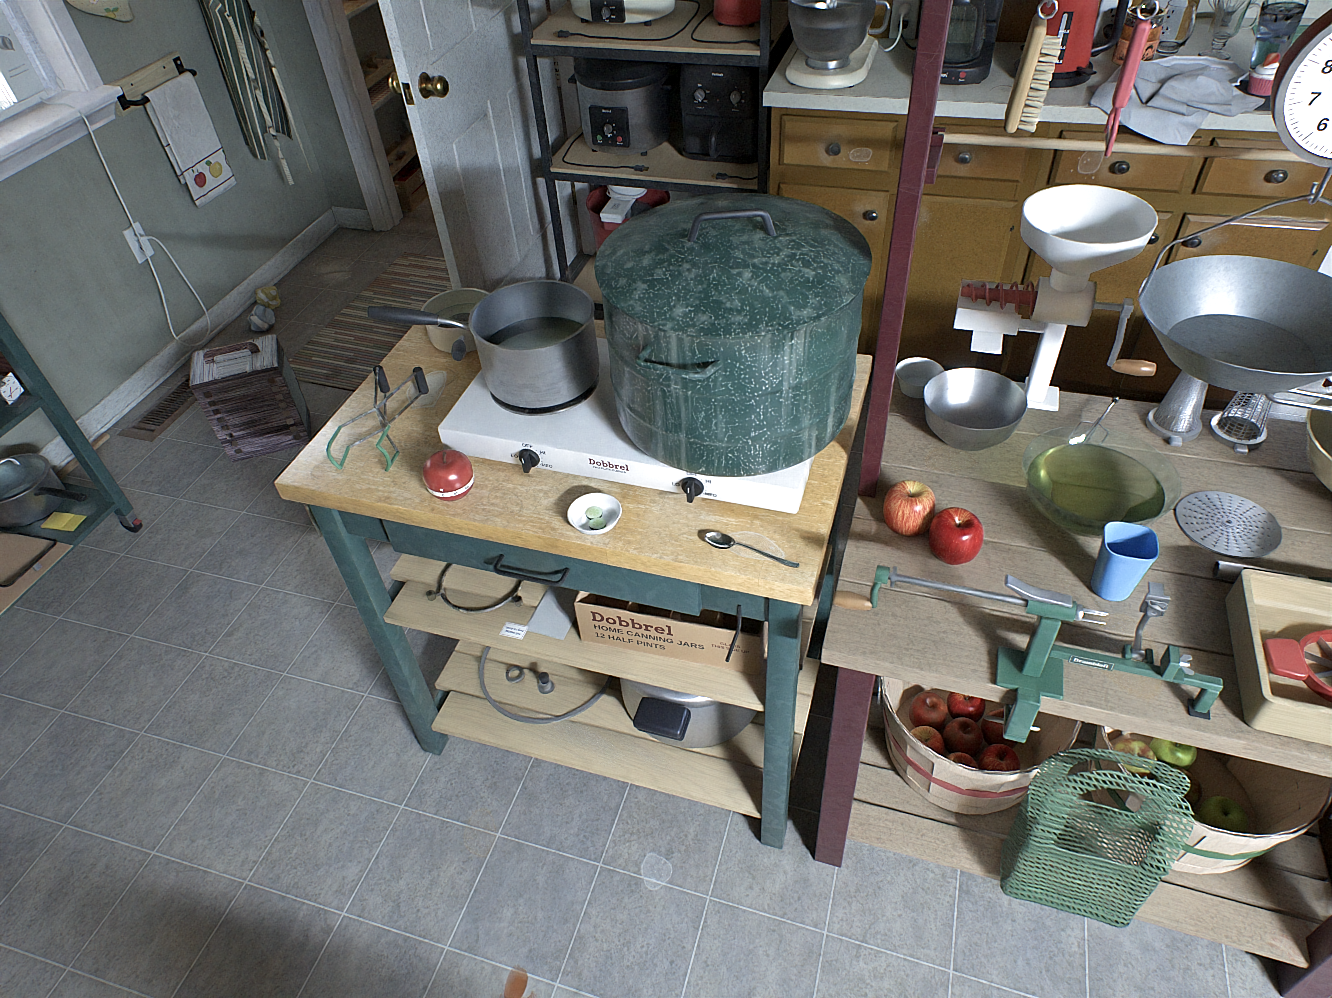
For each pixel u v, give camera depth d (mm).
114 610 2404
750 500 1298
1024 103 965
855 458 2658
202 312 3280
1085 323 1400
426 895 1814
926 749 1598
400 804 1957
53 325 2750
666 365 1144
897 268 1136
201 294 3262
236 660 2261
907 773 1745
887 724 1736
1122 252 1266
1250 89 2106
